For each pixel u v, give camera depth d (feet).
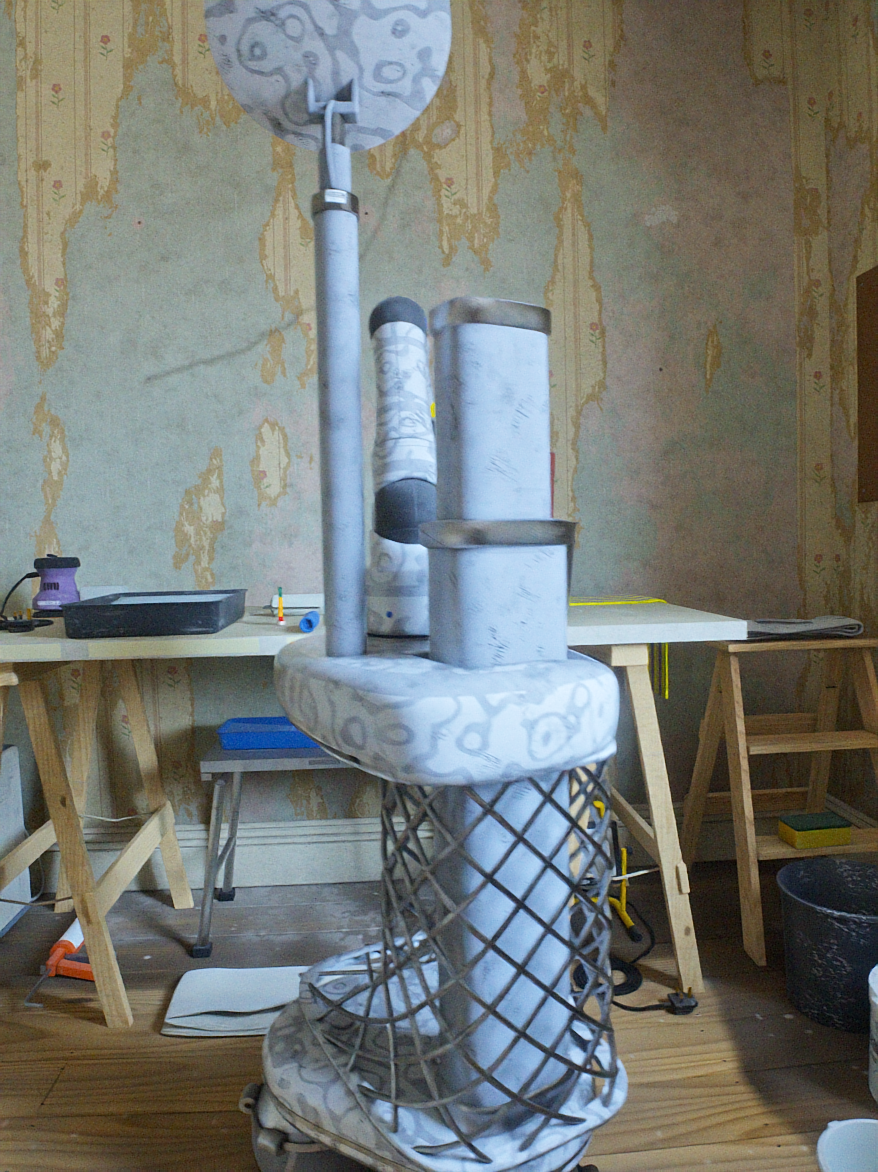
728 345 7.148
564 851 3.036
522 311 2.850
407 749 2.491
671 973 5.484
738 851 5.931
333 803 7.135
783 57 7.025
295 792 7.104
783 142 7.073
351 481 2.989
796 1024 4.822
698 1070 4.436
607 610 5.679
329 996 3.867
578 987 5.354
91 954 4.912
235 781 6.689
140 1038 4.842
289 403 6.895
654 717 5.085
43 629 5.235
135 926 6.336
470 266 6.937
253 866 7.044
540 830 2.946
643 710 5.077
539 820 2.941
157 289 6.753
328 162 2.861
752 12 6.979
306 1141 3.377
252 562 6.954
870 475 6.638
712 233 7.075
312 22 2.764
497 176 6.906
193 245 6.753
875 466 6.563
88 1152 3.868
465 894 2.867
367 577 3.549
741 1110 4.090
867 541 6.745
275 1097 3.331
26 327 6.690
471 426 2.808
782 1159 3.728
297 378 6.887
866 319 6.597
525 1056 2.961
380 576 3.479
